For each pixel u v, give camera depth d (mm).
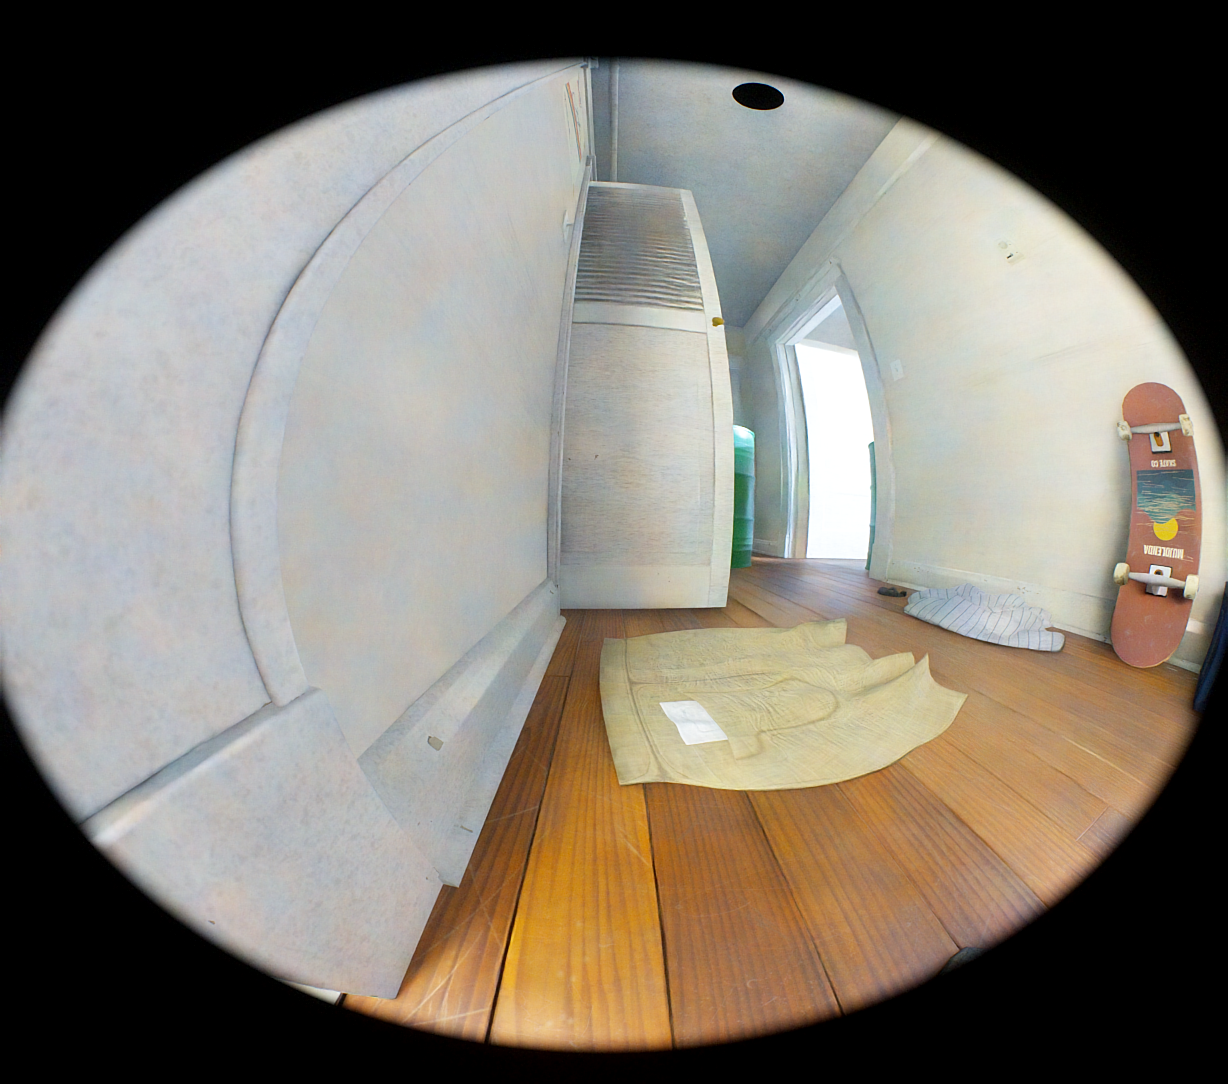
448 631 260
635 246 756
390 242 95
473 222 157
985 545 769
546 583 670
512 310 325
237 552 64
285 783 58
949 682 352
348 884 51
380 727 152
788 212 921
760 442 2701
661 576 838
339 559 137
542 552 671
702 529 839
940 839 99
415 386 181
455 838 149
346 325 104
